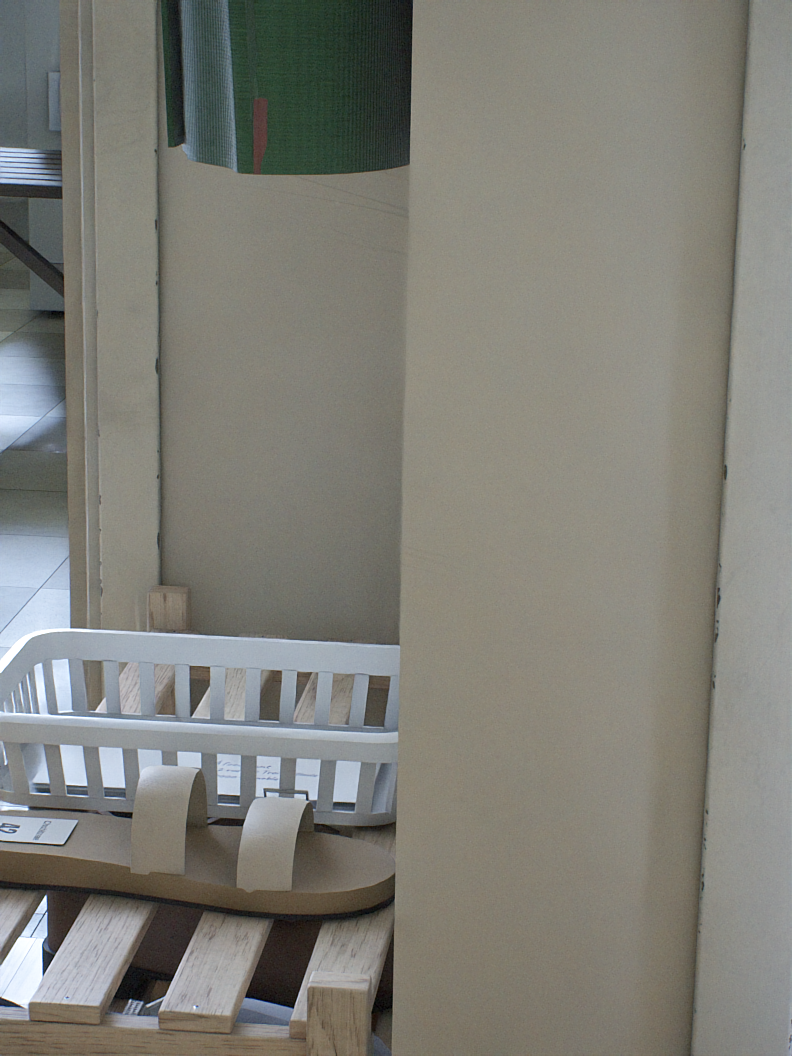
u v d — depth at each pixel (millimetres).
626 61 1108
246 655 1686
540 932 1224
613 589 1174
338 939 1382
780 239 1110
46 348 4752
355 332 1921
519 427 1158
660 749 1192
